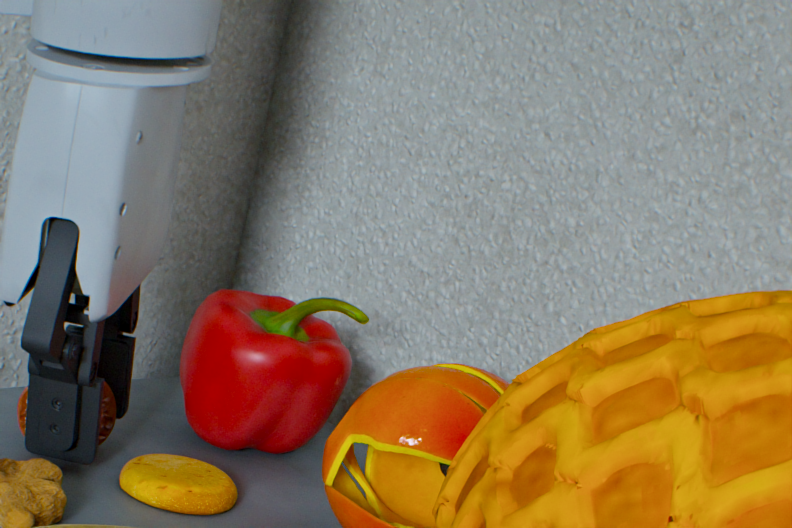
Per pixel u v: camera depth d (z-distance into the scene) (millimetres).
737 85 556
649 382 348
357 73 703
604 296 619
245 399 601
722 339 355
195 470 566
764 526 307
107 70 467
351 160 713
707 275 581
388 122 693
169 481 548
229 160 746
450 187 671
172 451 615
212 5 477
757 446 318
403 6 675
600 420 347
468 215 666
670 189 587
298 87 733
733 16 551
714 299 383
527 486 353
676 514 313
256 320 621
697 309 380
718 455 321
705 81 567
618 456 332
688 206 583
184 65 493
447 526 387
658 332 375
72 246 491
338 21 707
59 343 502
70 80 466
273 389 600
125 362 587
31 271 495
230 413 606
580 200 621
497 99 644
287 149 745
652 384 346
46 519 491
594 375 357
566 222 628
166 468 560
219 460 617
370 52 694
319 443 675
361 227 715
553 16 615
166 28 465
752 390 329
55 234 491
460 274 674
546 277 640
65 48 464
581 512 330
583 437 343
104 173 476
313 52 722
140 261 533
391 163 695
